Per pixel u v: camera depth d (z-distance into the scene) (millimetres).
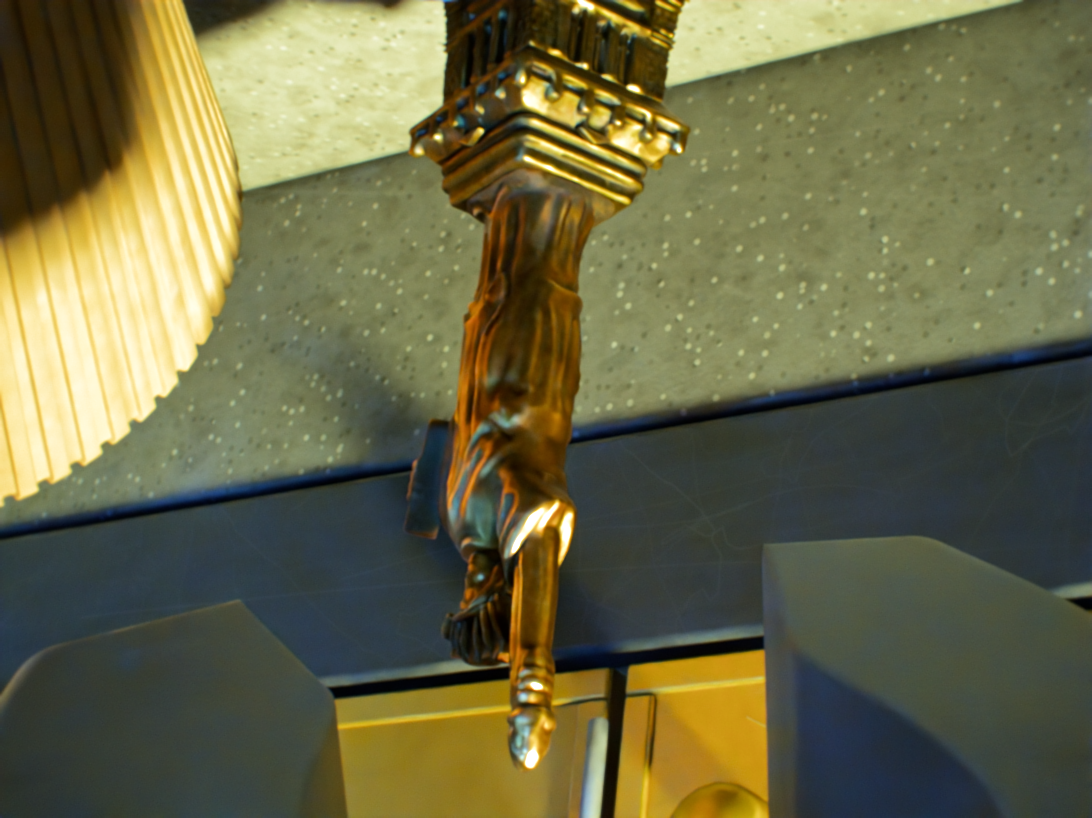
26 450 355
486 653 319
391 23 419
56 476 362
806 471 384
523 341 331
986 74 397
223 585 439
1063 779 146
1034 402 368
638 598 392
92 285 345
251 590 435
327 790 160
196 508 450
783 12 406
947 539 367
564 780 388
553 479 325
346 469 436
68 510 468
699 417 402
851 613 174
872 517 375
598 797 383
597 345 417
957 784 150
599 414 411
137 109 341
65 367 350
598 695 390
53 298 340
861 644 168
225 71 437
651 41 354
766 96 419
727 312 406
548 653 311
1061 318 373
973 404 374
